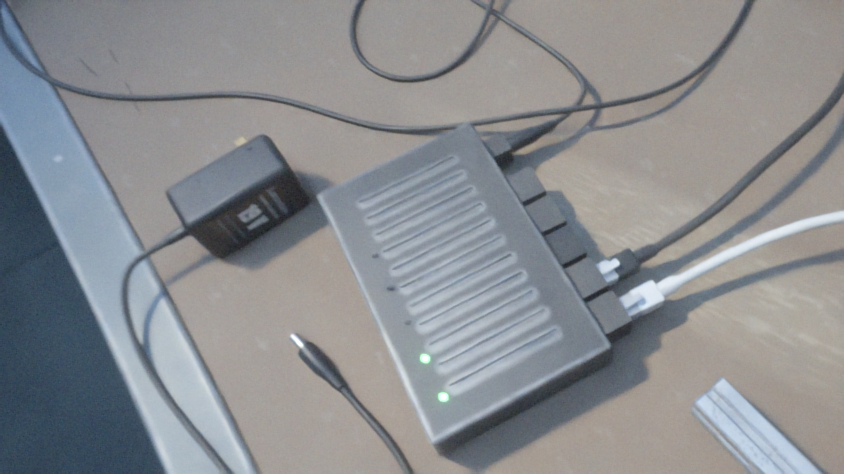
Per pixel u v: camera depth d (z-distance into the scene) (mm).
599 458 387
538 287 403
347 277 453
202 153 510
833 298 412
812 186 445
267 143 452
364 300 444
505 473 389
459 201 434
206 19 569
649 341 412
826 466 374
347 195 445
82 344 1448
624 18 523
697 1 522
